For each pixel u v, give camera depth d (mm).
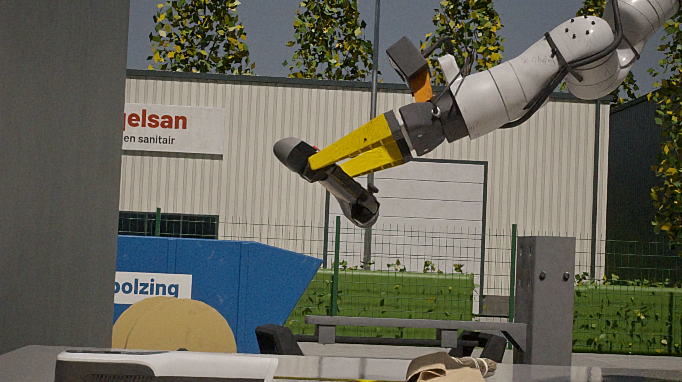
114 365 1304
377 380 1851
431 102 1638
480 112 1601
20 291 2601
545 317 3658
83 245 3647
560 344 3637
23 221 2597
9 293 2473
